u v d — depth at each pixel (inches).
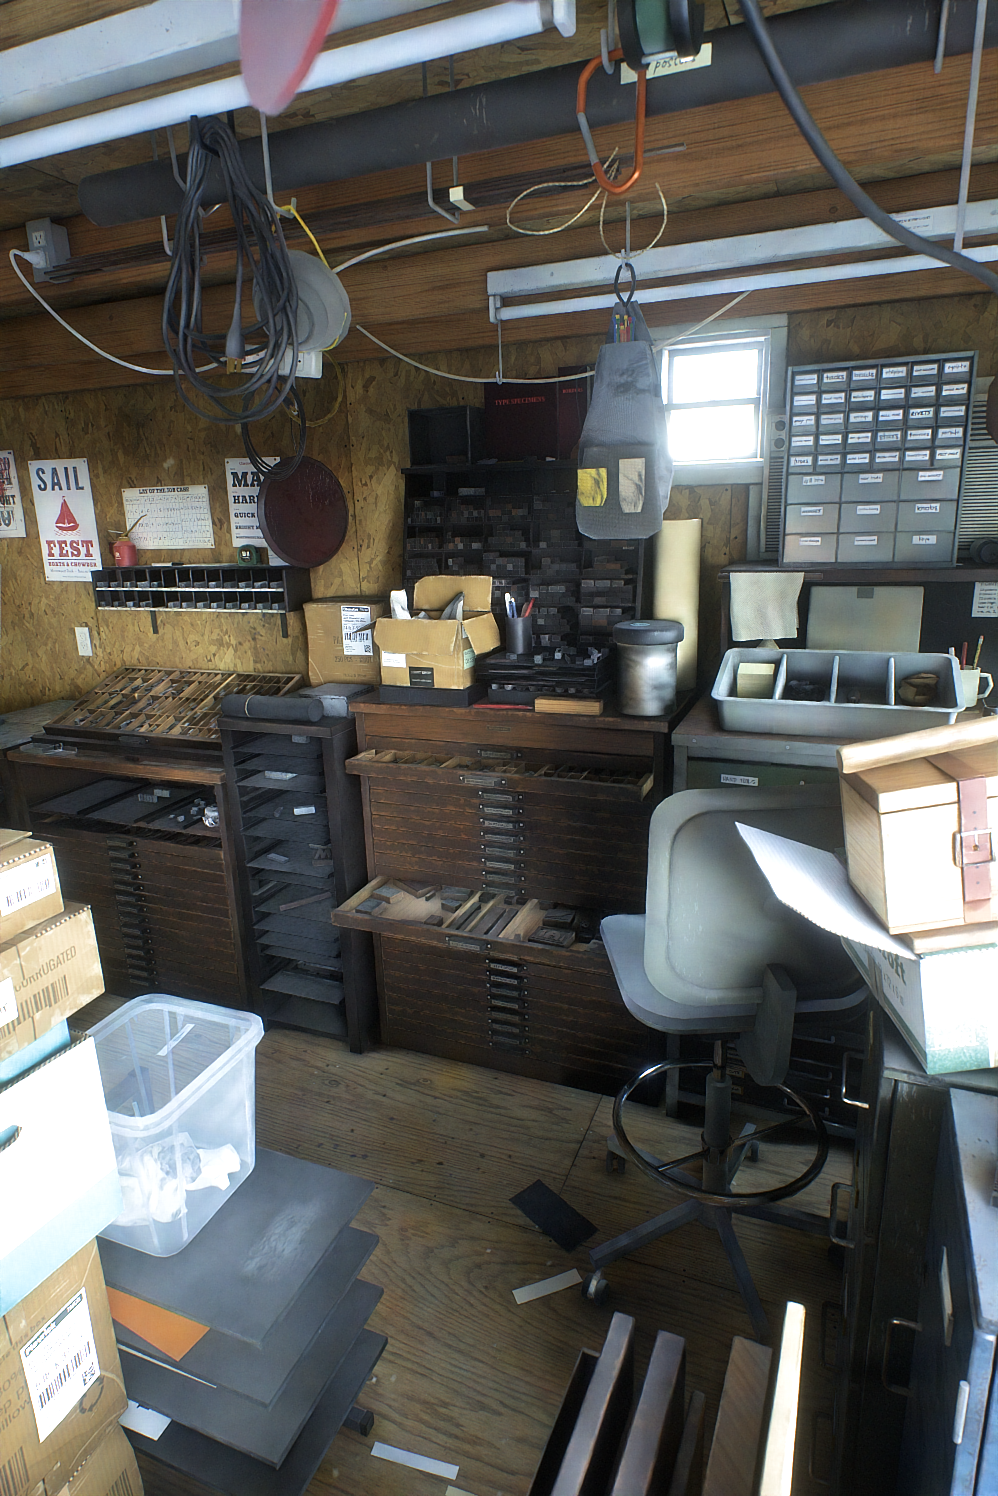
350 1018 104.21
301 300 41.29
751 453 93.62
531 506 97.39
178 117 38.39
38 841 42.03
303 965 111.69
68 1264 45.21
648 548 93.43
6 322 106.69
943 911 36.46
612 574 92.98
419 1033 104.44
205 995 112.97
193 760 107.46
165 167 43.31
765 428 89.13
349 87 51.26
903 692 79.53
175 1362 49.24
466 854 95.01
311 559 101.48
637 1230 72.73
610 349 57.79
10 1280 40.92
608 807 87.05
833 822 54.06
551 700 86.40
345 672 107.50
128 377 118.99
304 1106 96.39
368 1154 88.90
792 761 77.90
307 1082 100.42
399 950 102.31
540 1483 27.15
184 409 118.65
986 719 37.10
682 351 94.58
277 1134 92.20
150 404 120.56
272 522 102.18
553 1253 76.42
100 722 116.53
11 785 116.76
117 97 40.65
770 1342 64.24
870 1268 41.39
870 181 69.79
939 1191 36.58
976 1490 28.37
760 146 51.68
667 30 29.36
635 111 35.41
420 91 52.06
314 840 99.19
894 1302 41.25
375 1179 85.55
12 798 117.39
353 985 102.63
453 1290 73.16
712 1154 72.61
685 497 96.59
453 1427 62.28
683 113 52.75
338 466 111.98
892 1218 40.14
